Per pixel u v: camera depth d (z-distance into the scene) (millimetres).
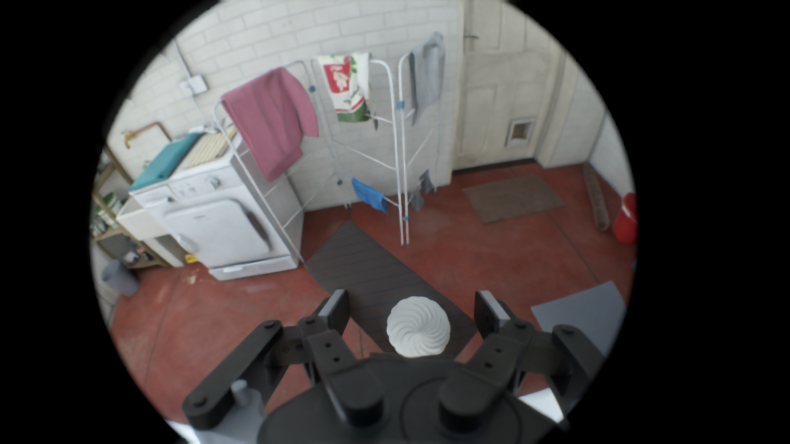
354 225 185
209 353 1294
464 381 60
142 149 1386
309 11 1000
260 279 1595
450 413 52
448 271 1411
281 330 109
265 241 1339
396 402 64
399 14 1044
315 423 58
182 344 1352
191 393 66
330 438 54
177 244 1752
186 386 1175
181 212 1108
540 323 1118
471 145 1834
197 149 1124
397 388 70
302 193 1832
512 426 51
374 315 154
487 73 1422
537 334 94
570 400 66
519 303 1211
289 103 1134
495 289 1287
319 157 1616
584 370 63
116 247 1748
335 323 126
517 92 1532
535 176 1807
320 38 1098
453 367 77
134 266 1754
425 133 1558
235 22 981
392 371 77
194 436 335
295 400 67
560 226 1475
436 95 1121
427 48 986
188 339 1370
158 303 1589
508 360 69
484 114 1643
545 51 1301
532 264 1341
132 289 1669
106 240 1647
